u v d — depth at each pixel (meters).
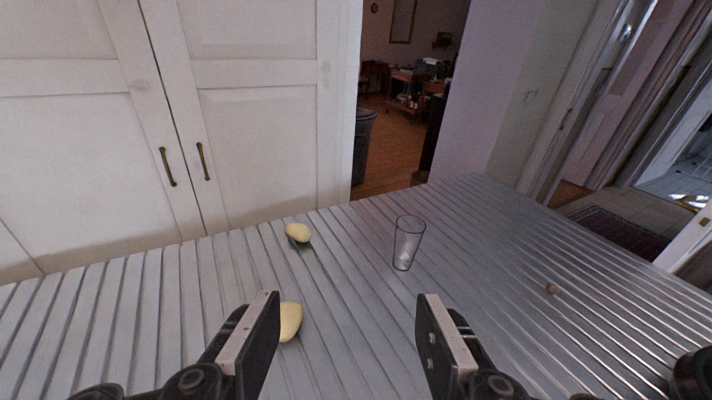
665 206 2.939
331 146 1.011
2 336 0.539
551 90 1.704
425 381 0.517
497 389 0.060
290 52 0.790
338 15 0.798
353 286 0.695
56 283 0.646
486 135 1.723
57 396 0.463
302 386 0.497
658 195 3.141
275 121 0.866
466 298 0.681
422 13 6.310
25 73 0.565
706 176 3.682
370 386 0.504
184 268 0.707
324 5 0.768
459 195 1.099
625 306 0.690
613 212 2.773
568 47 1.570
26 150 0.624
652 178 3.462
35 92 0.585
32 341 0.534
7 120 0.586
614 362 0.569
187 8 0.637
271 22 0.729
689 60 2.559
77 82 0.608
